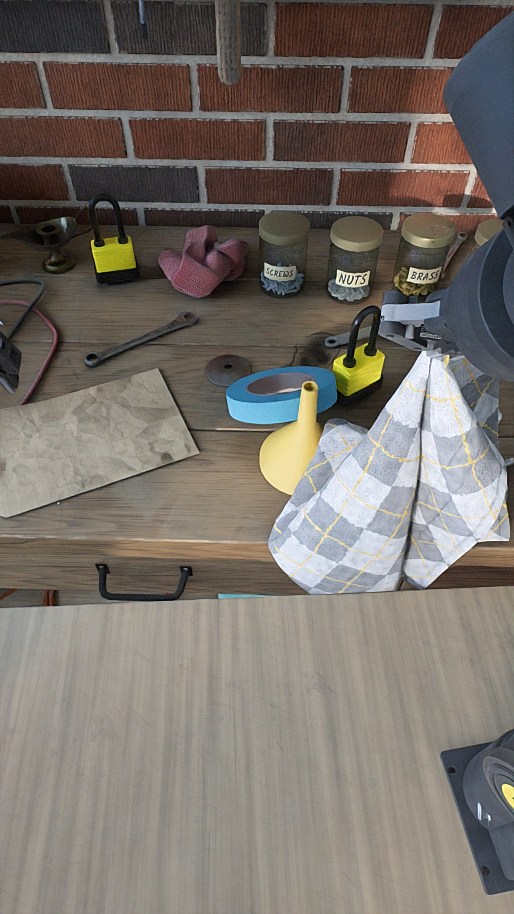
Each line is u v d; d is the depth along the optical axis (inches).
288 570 22.68
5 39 30.71
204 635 22.13
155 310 32.80
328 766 19.29
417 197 36.73
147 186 36.65
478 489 18.00
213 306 33.05
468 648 21.85
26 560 26.59
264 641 21.99
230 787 18.89
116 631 22.22
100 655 21.63
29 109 33.45
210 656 21.62
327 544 21.09
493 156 7.92
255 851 17.79
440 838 18.02
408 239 30.95
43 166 35.88
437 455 17.96
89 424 27.12
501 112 7.54
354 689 20.88
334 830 18.14
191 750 19.58
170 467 25.62
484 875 17.27
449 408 16.75
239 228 38.46
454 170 35.45
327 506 20.61
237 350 30.63
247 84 32.03
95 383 29.00
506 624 22.45
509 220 8.39
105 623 22.42
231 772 19.16
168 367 29.77
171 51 30.91
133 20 29.88
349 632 22.23
